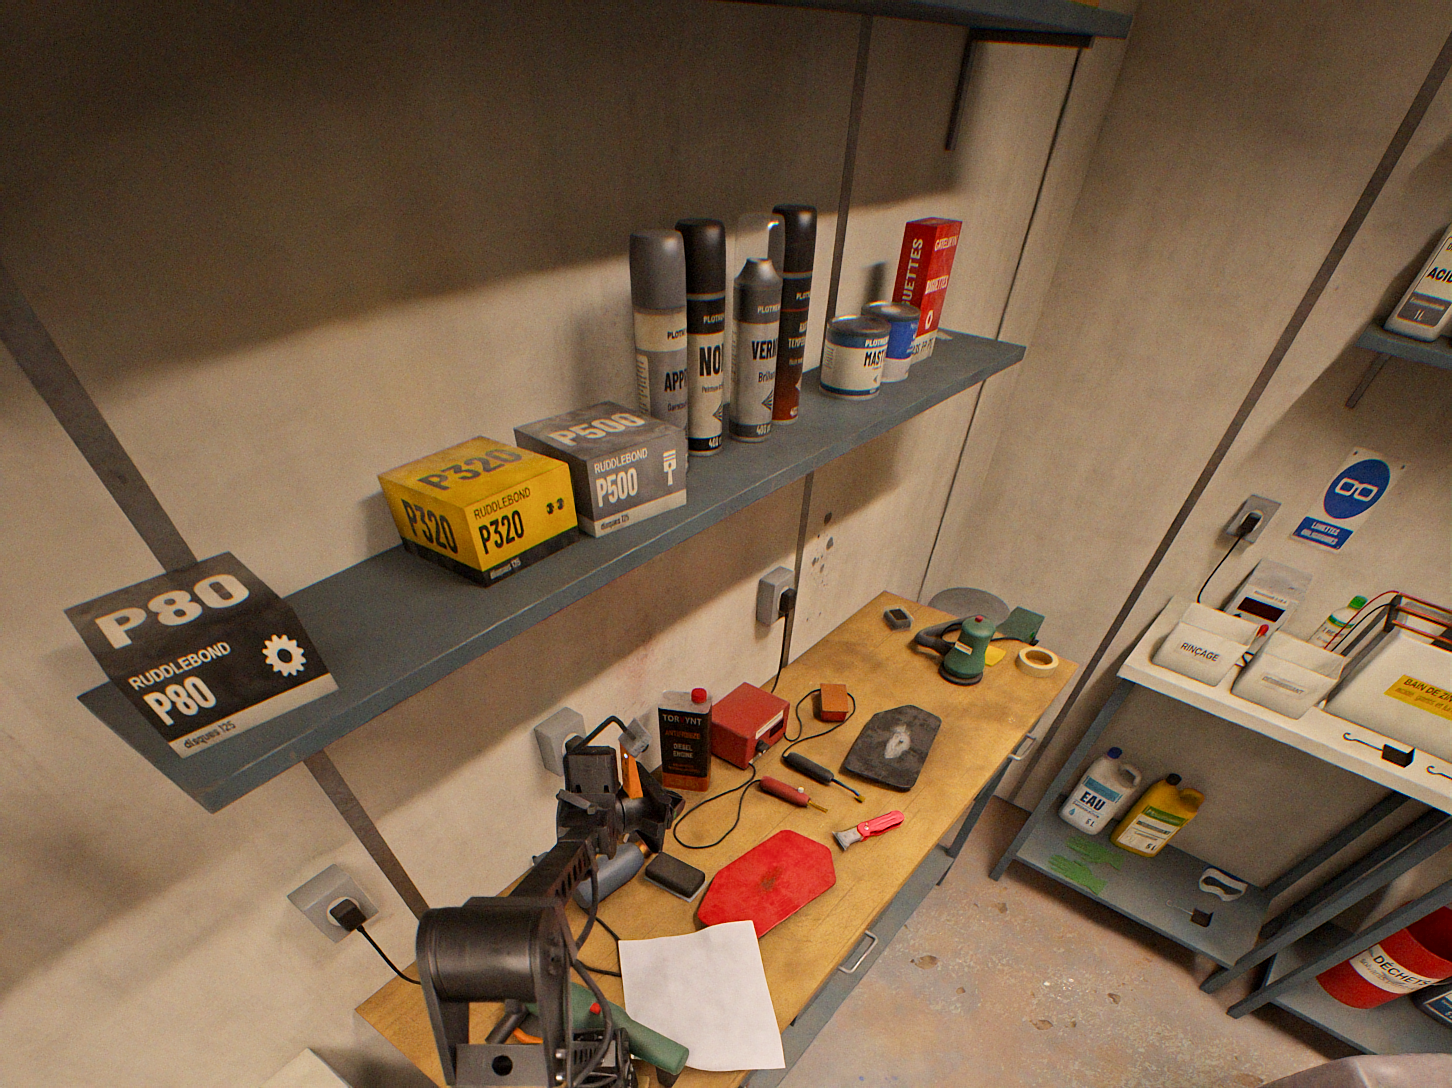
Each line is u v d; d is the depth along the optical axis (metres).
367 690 0.507
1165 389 1.423
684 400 0.672
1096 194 1.263
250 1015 0.843
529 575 0.606
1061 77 1.002
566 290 0.620
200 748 0.467
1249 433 1.387
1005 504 1.807
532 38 0.476
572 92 0.520
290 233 0.444
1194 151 1.138
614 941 1.063
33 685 0.483
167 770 0.458
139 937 0.666
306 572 0.592
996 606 1.804
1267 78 1.019
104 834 0.584
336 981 0.933
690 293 0.631
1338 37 0.939
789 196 0.750
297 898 0.775
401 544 0.642
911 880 2.107
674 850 1.172
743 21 0.584
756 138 0.672
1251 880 2.133
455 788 0.902
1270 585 1.440
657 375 0.642
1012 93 0.936
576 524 0.629
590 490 0.607
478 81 0.469
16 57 0.310
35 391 0.396
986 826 2.466
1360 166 1.028
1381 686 1.323
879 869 1.150
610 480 0.613
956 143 0.896
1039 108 1.008
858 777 1.280
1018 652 1.528
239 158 0.401
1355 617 1.440
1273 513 1.432
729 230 0.717
